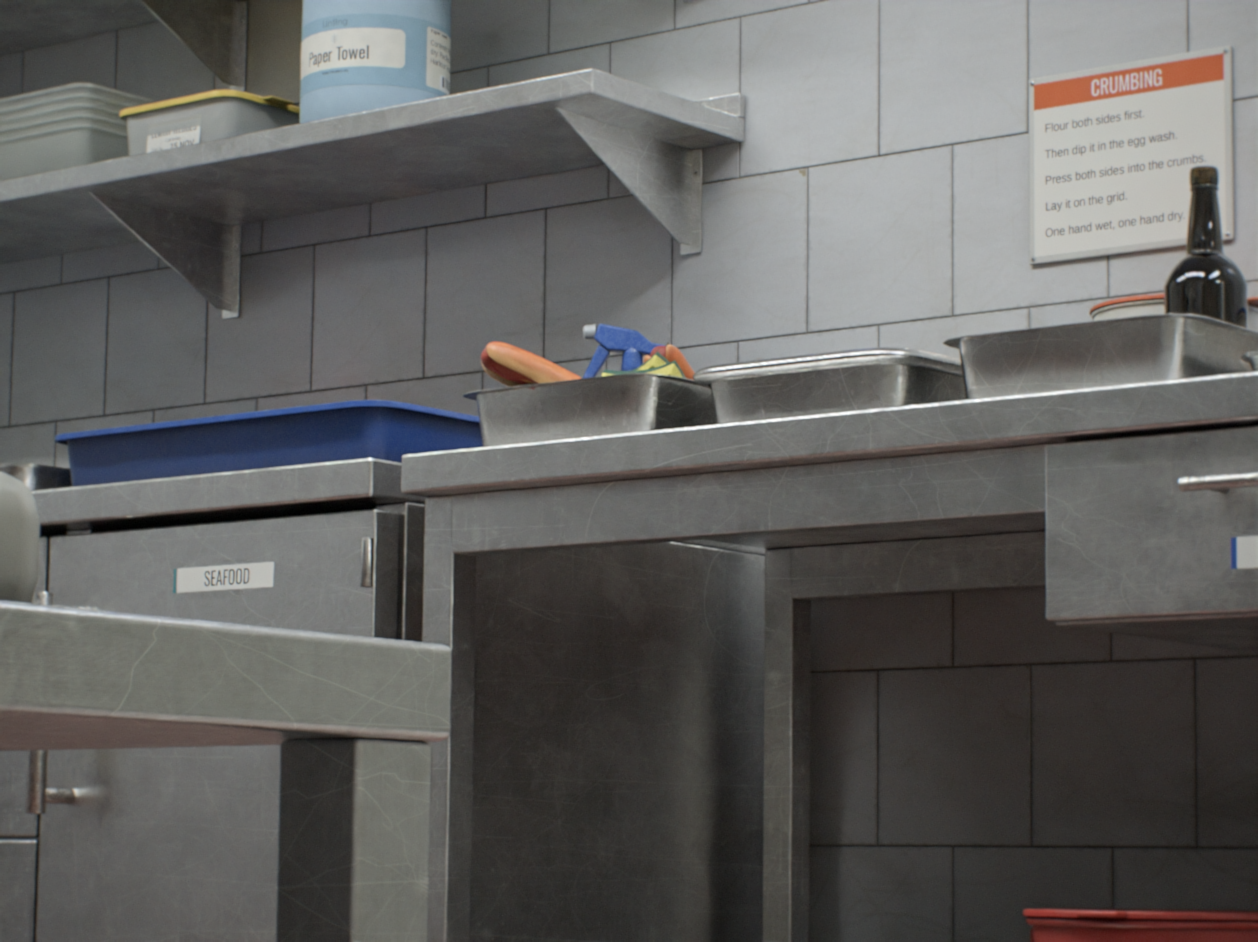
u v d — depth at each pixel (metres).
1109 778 3.441
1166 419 2.653
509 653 3.368
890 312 3.688
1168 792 3.395
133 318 4.498
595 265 3.975
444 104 3.755
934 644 3.600
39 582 3.527
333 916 1.097
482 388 4.072
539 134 3.820
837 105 3.768
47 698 0.982
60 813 3.464
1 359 4.667
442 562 3.189
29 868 3.485
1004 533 3.477
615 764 3.497
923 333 3.656
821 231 3.762
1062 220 3.547
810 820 3.680
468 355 4.092
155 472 3.540
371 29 3.938
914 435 2.809
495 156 3.939
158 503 3.406
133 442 3.563
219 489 3.350
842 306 3.731
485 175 4.047
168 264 4.284
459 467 3.141
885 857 3.610
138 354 4.483
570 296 3.995
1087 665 3.473
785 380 2.969
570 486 3.095
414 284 4.165
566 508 3.095
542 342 4.016
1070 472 2.720
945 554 3.521
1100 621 2.714
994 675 3.546
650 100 3.700
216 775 3.320
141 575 3.425
